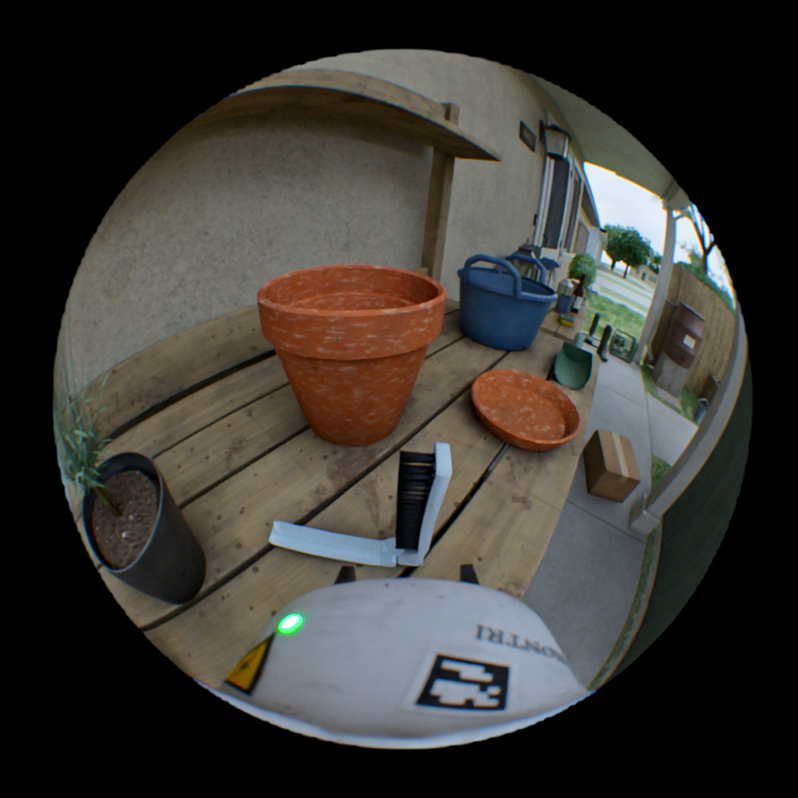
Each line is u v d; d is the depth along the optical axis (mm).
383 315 194
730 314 1412
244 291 437
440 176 578
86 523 79
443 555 220
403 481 139
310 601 51
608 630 649
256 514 231
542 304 477
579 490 1295
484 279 629
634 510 1110
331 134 375
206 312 395
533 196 1268
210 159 245
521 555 219
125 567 84
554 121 1003
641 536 1017
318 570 198
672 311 2313
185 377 357
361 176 491
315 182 424
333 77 222
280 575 189
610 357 2826
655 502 946
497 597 51
